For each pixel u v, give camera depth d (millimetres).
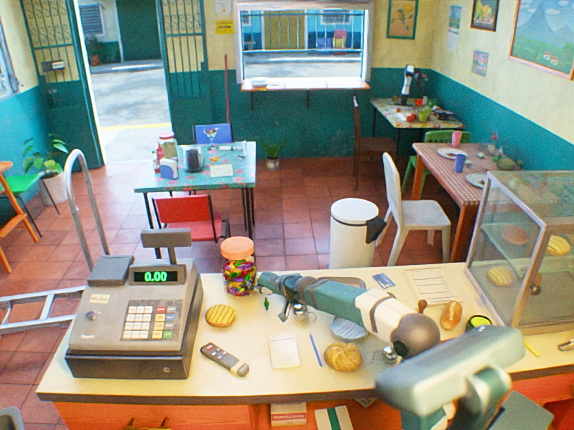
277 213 3836
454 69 3946
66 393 1037
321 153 5055
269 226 3632
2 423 1017
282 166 4828
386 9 4236
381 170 4709
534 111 2680
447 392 450
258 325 1292
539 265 1070
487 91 3327
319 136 4944
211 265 3129
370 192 4207
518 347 498
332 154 5068
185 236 1221
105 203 4061
